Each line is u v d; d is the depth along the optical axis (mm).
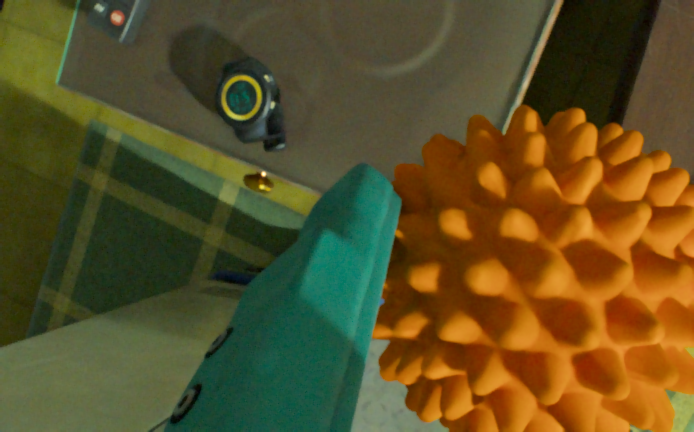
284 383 59
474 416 116
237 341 68
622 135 116
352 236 90
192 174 1204
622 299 101
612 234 102
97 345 626
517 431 104
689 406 962
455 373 110
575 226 98
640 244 104
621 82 698
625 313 99
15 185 1345
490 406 113
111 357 596
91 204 1282
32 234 1340
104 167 1266
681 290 106
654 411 110
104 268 1283
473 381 102
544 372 100
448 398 110
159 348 635
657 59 445
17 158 1338
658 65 445
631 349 102
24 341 625
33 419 454
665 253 106
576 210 97
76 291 1310
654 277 100
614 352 101
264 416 54
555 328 100
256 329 65
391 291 118
